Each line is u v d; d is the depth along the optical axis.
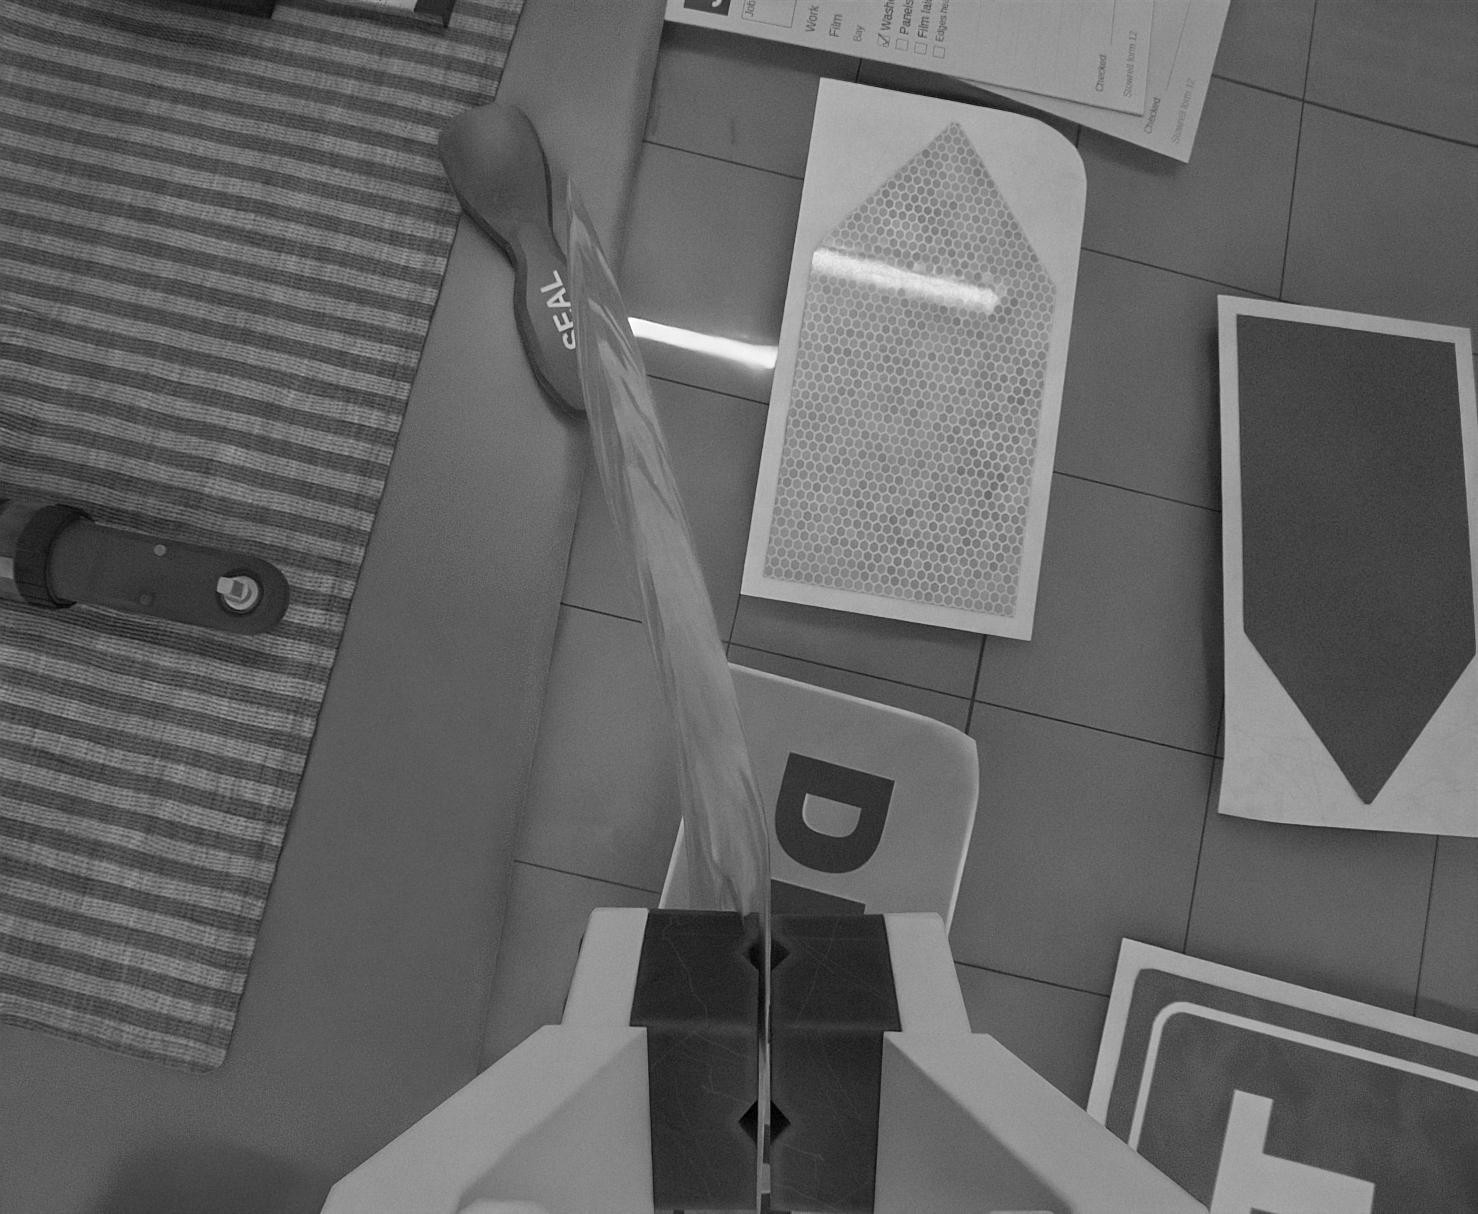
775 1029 0.082
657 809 0.436
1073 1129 0.071
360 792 0.420
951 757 0.424
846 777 0.420
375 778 0.421
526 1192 0.072
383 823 0.419
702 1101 0.084
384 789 0.421
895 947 0.091
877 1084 0.083
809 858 0.416
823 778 0.419
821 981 0.087
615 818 0.435
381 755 0.423
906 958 0.089
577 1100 0.076
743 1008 0.084
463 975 0.412
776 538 0.441
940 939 0.091
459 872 0.418
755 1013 0.083
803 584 0.441
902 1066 0.079
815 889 0.415
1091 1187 0.066
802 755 0.420
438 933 0.414
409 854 0.418
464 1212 0.065
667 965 0.089
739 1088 0.084
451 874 0.418
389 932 0.413
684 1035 0.082
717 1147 0.086
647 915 0.096
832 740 0.422
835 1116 0.084
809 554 0.441
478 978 0.413
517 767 0.425
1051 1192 0.066
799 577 0.440
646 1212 0.087
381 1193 0.066
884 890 0.416
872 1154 0.085
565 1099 0.074
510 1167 0.070
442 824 0.420
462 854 0.419
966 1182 0.074
